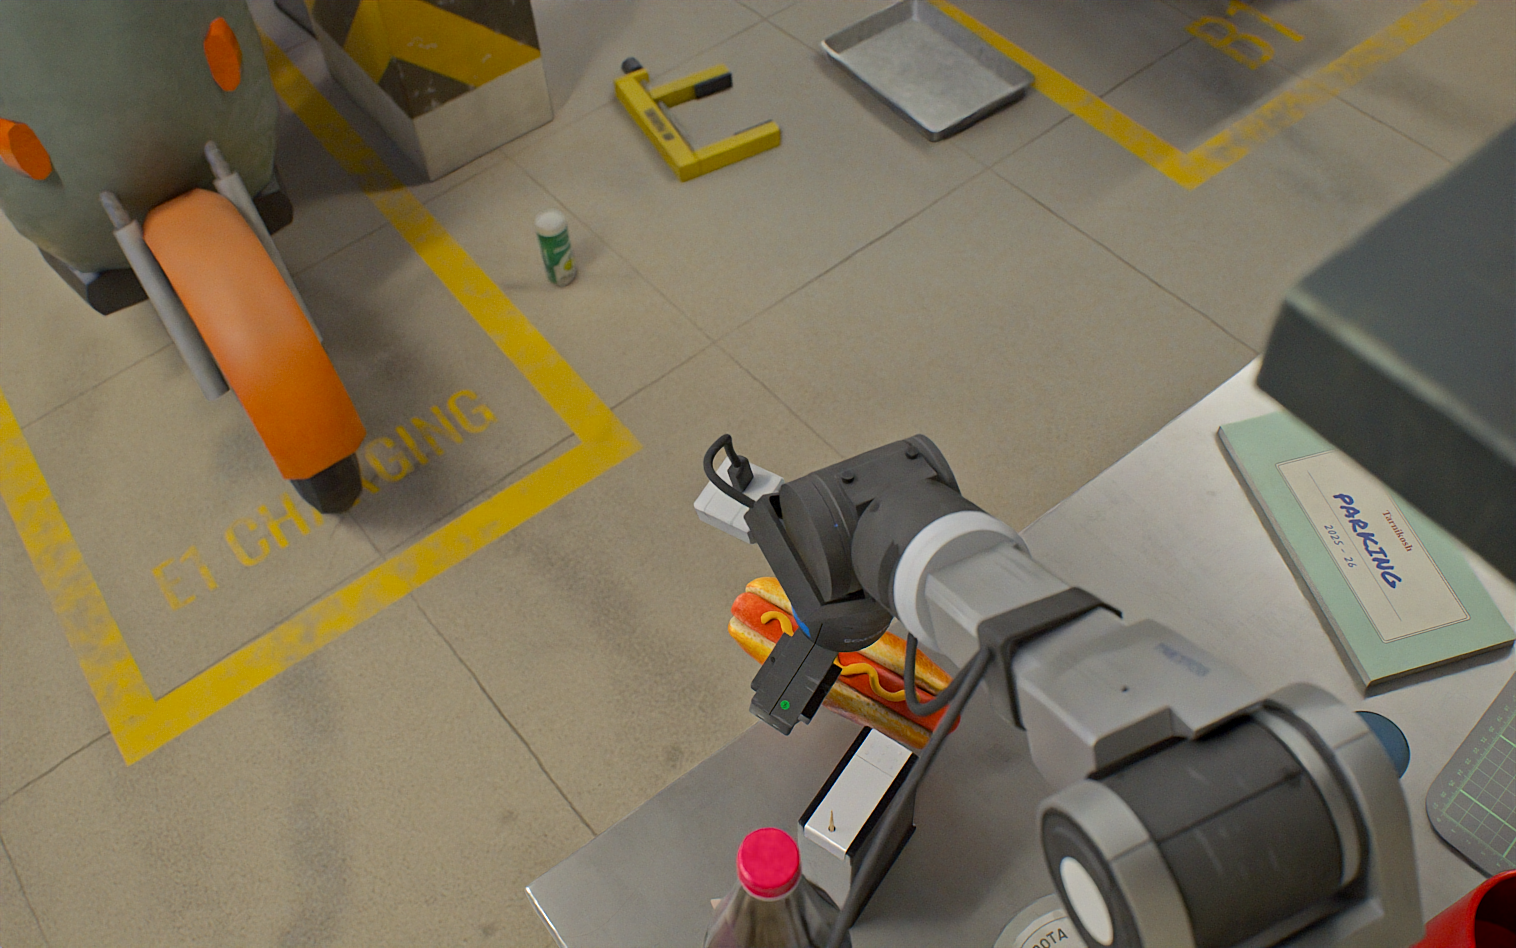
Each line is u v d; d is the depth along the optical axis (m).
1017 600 0.485
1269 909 0.372
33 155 1.680
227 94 1.801
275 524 2.055
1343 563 0.884
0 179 1.734
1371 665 0.836
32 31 1.555
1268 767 0.380
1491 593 0.870
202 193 1.810
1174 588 0.894
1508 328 0.239
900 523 0.548
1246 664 0.855
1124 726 0.398
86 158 1.708
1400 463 0.246
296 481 2.011
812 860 0.734
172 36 1.673
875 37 2.691
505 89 2.490
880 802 0.711
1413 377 0.235
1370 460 0.253
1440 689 0.832
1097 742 0.397
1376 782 0.374
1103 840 0.369
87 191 1.756
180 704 1.871
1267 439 0.952
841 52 2.667
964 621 0.490
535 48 2.472
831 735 0.849
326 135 2.641
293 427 1.714
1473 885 0.754
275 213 2.100
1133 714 0.401
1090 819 0.376
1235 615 0.877
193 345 1.869
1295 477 0.930
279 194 2.082
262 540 2.038
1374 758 0.377
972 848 0.796
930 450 0.609
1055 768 0.432
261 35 2.879
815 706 0.724
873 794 0.714
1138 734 0.400
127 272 2.007
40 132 1.663
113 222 1.787
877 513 0.566
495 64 2.440
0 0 1.521
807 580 0.620
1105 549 0.917
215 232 1.731
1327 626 0.866
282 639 1.925
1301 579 0.890
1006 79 2.569
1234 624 0.873
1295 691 0.402
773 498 0.646
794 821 0.816
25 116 1.641
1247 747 0.387
